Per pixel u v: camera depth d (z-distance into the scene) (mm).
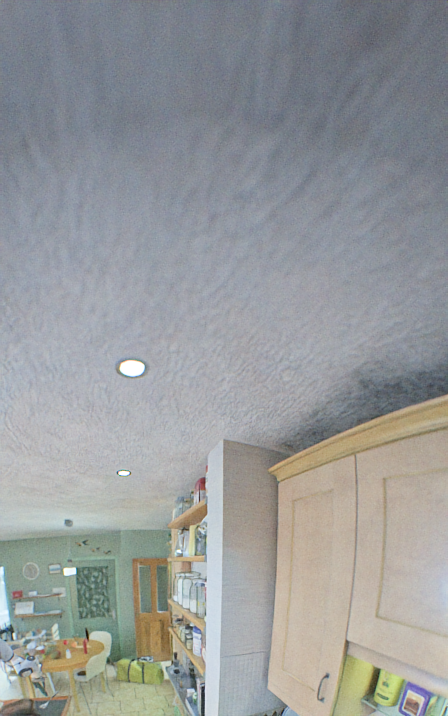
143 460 1058
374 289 126
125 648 4696
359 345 274
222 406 618
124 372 433
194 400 588
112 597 4398
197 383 504
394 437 432
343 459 604
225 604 1017
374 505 543
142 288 188
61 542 3868
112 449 903
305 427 696
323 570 771
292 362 387
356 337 254
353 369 358
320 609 802
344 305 183
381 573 559
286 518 914
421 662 460
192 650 1601
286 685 1000
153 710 3164
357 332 239
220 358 401
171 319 274
